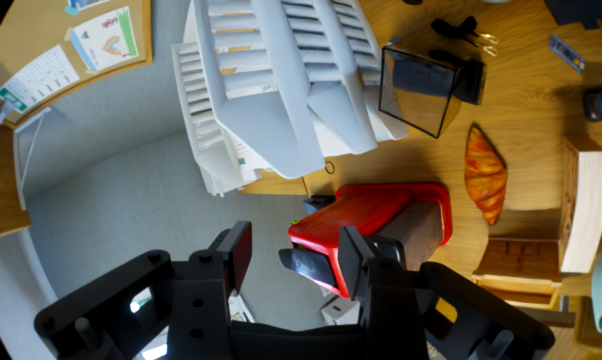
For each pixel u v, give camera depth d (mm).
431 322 61
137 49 293
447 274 62
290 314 1486
